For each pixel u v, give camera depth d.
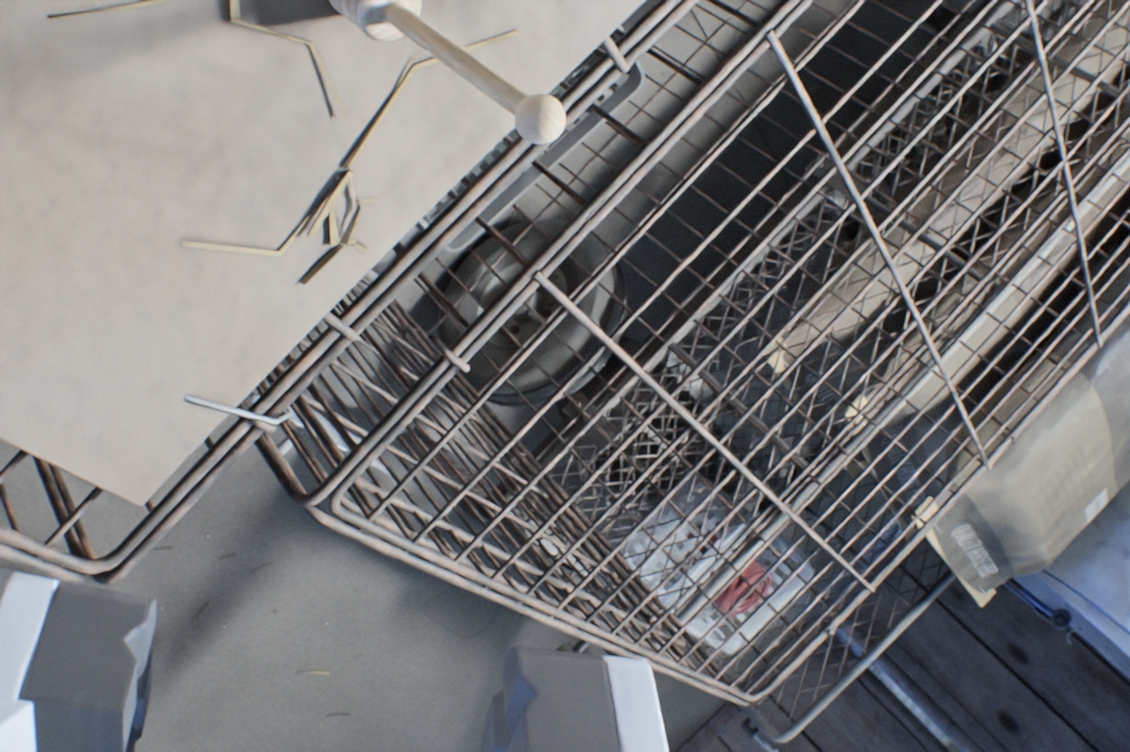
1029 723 2.623
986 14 1.306
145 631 0.104
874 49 1.771
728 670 2.940
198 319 0.378
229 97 0.336
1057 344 1.176
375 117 0.372
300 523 1.660
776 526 1.137
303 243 0.385
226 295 0.379
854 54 1.750
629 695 0.113
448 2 0.361
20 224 0.319
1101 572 1.827
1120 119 1.263
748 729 1.637
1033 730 2.612
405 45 0.361
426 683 2.124
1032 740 2.603
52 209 0.323
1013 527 1.222
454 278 1.399
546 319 1.307
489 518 1.346
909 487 1.436
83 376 0.363
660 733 0.110
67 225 0.329
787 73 0.525
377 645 1.958
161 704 1.718
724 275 1.314
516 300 0.515
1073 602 1.830
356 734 2.093
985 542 1.285
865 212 0.631
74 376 0.361
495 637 2.166
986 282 1.148
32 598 0.102
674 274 0.570
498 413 1.773
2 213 0.313
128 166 0.329
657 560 1.469
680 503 1.542
